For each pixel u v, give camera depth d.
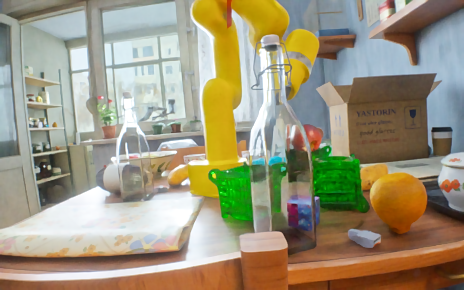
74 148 3.485
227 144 0.616
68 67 4.012
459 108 0.783
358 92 0.749
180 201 0.578
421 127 0.774
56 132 3.652
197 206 0.529
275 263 0.137
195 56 2.284
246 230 0.396
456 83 0.783
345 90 0.978
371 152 0.791
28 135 2.480
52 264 0.318
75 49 4.025
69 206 0.600
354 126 0.787
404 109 0.772
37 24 3.172
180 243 0.348
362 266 0.279
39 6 2.211
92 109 2.283
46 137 3.430
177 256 0.330
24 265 0.314
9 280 0.129
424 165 0.634
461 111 0.775
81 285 0.127
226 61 0.718
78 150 3.486
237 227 0.411
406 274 0.342
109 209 0.556
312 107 2.182
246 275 0.140
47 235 0.365
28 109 3.112
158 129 2.161
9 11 2.159
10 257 0.336
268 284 0.141
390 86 0.734
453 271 0.340
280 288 0.142
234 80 0.717
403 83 0.726
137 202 0.598
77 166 3.507
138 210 0.534
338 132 0.881
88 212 0.542
